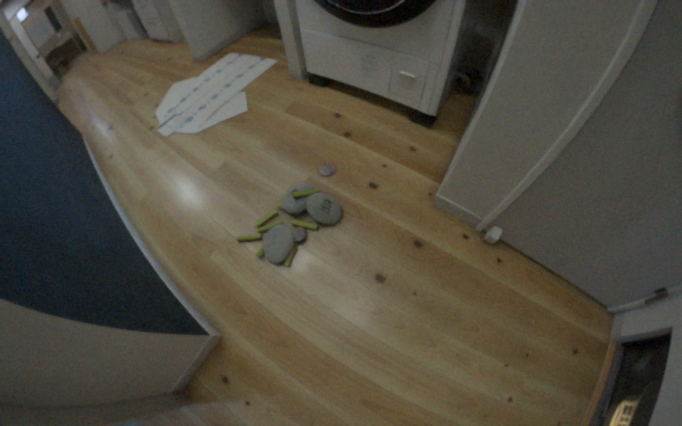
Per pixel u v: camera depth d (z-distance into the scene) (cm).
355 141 92.8
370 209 78.7
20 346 9.9
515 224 59.7
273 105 107.1
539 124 36.2
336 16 70.1
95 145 112.5
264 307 65.5
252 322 63.4
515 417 42.4
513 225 60.5
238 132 100.2
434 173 83.9
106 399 26.0
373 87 92.6
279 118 102.2
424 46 66.1
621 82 18.6
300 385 54.5
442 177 82.9
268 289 68.1
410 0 52.3
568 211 43.5
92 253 38.2
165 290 59.3
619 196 30.3
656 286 29.2
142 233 79.1
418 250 71.1
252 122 102.5
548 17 21.5
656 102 14.6
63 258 26.6
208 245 75.7
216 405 50.8
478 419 44.7
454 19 53.4
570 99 28.3
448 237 72.2
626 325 40.7
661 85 12.3
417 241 72.4
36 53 157.6
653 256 27.7
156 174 93.1
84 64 247.7
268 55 133.0
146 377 37.1
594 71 21.7
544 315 56.3
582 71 23.4
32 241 20.1
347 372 55.9
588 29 18.0
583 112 27.1
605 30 15.8
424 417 47.6
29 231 20.4
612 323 48.1
